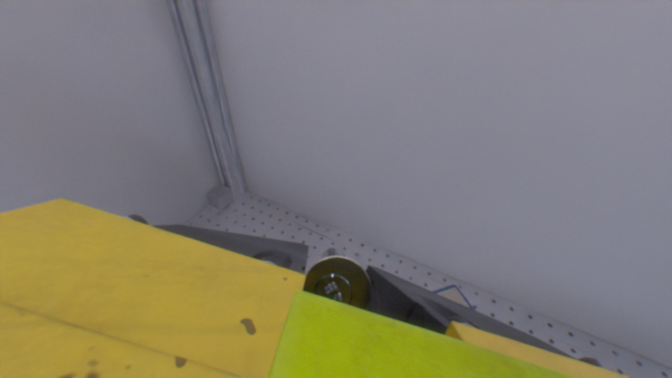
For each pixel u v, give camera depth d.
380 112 0.368
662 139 0.246
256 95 0.463
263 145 0.524
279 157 0.520
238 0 0.383
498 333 0.054
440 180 0.378
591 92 0.253
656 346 0.353
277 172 0.548
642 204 0.279
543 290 0.391
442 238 0.431
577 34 0.237
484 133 0.317
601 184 0.287
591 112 0.260
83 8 0.323
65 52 0.322
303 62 0.385
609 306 0.355
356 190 0.467
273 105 0.457
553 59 0.254
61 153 0.348
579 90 0.256
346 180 0.466
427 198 0.404
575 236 0.329
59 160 0.348
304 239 0.528
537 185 0.319
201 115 0.505
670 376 0.352
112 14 0.349
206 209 0.591
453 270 0.455
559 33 0.242
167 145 0.472
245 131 0.529
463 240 0.413
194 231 0.060
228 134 0.536
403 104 0.346
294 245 0.094
